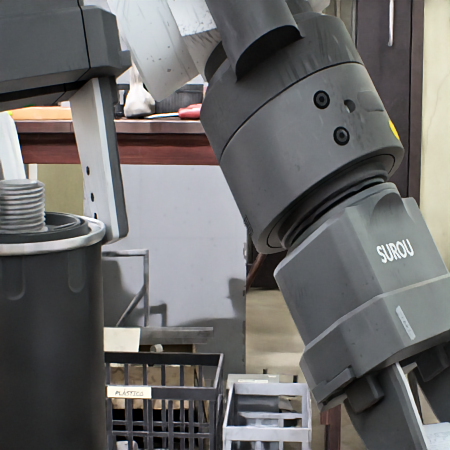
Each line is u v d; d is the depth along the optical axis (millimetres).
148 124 2594
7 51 458
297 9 570
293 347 4291
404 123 5138
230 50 531
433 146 5235
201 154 2628
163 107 2699
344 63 557
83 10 479
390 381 519
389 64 5092
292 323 4639
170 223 3786
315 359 519
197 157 2628
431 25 5148
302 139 537
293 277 542
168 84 589
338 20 572
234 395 3081
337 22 569
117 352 3040
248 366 4036
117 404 3103
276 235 573
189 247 3804
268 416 3091
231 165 561
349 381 514
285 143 539
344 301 528
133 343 3431
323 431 3400
